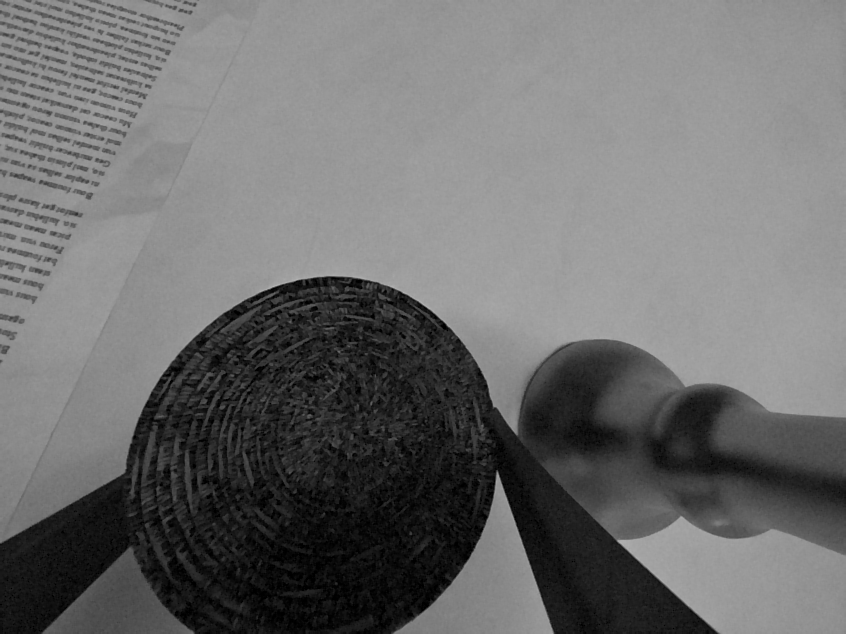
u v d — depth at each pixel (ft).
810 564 0.433
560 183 0.510
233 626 0.241
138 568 0.344
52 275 0.392
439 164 0.490
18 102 0.430
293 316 0.311
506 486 0.260
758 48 0.630
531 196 0.498
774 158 0.576
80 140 0.430
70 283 0.392
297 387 0.393
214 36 0.487
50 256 0.396
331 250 0.442
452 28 0.548
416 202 0.472
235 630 0.240
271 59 0.492
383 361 0.408
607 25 0.593
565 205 0.502
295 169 0.460
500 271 0.466
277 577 0.279
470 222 0.476
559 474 0.369
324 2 0.526
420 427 0.401
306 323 0.326
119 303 0.395
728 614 0.407
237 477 0.320
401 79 0.514
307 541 0.321
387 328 0.334
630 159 0.536
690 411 0.269
